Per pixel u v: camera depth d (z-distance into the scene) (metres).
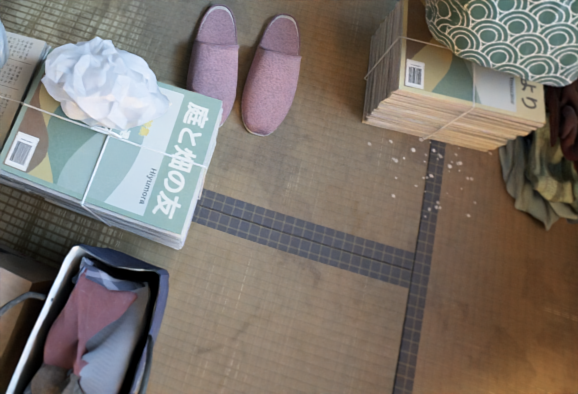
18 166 0.594
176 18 0.985
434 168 0.828
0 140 0.651
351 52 0.941
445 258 0.756
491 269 0.744
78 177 0.587
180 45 0.957
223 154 0.855
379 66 0.843
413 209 0.797
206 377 0.689
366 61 0.931
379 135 0.861
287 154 0.852
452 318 0.712
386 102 0.769
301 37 0.959
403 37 0.752
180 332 0.721
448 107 0.724
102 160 0.597
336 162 0.842
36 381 0.426
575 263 0.741
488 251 0.757
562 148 0.724
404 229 0.782
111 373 0.429
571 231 0.765
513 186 0.793
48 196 0.697
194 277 0.761
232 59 0.882
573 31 0.564
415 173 0.826
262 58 0.879
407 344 0.698
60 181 0.585
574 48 0.578
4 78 0.694
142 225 0.568
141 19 0.986
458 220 0.784
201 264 0.770
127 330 0.450
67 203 0.692
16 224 0.804
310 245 0.778
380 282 0.745
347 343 0.704
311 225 0.793
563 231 0.766
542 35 0.577
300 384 0.680
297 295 0.742
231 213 0.807
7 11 1.003
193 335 0.719
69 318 0.454
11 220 0.808
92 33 0.974
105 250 0.590
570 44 0.574
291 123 0.878
